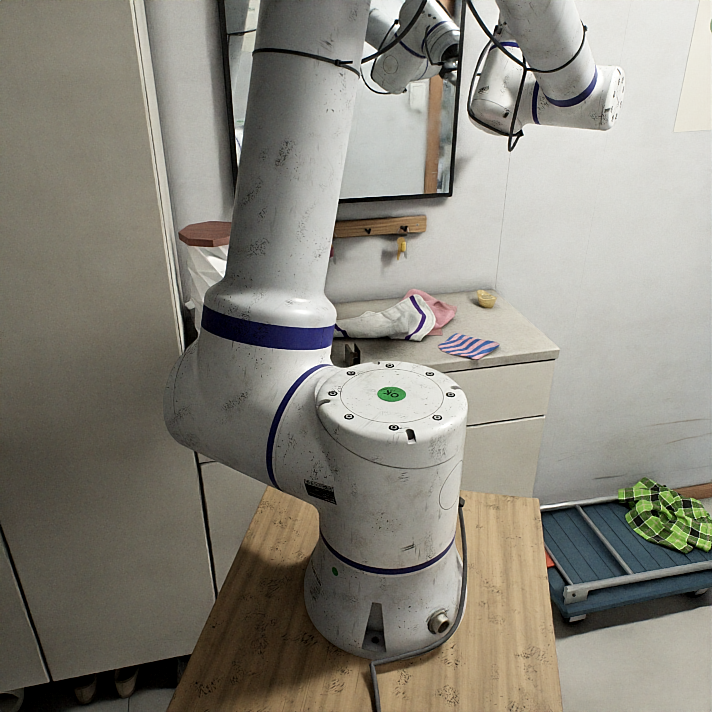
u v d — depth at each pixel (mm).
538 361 1457
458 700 683
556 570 1889
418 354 1423
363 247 1614
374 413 646
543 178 1645
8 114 991
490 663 722
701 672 1752
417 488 641
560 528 2041
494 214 1658
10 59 960
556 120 1107
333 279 1634
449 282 1718
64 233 1089
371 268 1645
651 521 2012
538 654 733
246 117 711
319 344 747
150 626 1540
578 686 1714
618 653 1802
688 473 2301
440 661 724
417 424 630
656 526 2006
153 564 1457
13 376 1181
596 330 1909
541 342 1477
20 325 1142
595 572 1881
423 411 650
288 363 725
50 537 1359
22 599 1419
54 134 1018
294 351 724
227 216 1499
